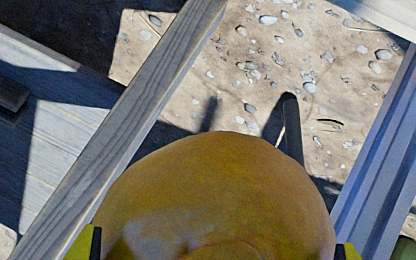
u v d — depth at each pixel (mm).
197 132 1906
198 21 1611
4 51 1601
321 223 304
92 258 283
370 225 831
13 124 1644
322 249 300
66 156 1716
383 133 911
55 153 1722
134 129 1470
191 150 306
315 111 1750
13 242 2422
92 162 1425
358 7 418
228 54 1745
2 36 1580
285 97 1757
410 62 965
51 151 1723
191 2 1631
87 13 1817
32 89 1635
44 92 1628
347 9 421
